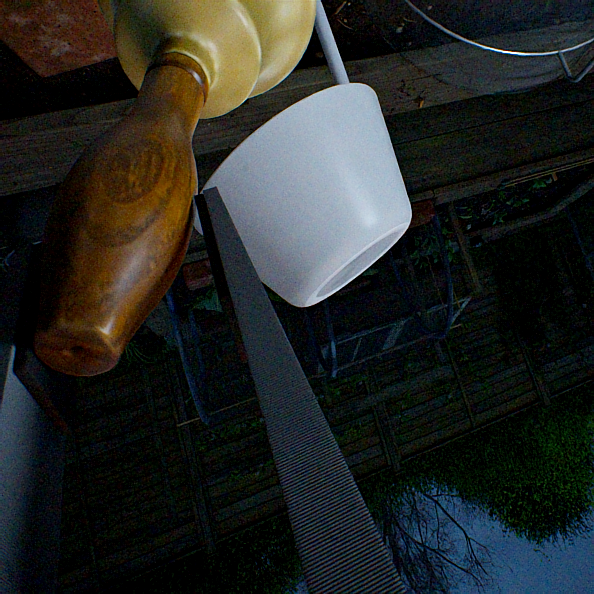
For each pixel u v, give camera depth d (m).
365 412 5.495
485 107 2.246
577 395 6.975
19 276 0.093
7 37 0.486
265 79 0.212
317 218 0.393
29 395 0.081
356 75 0.744
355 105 0.417
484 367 5.930
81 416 4.909
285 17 0.192
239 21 0.157
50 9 0.474
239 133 0.774
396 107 0.869
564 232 6.676
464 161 2.142
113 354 0.084
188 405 5.120
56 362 0.084
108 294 0.084
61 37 0.507
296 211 0.392
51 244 0.088
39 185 0.719
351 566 0.053
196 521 4.850
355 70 0.746
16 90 0.646
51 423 0.085
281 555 5.550
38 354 0.082
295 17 0.198
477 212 2.812
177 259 0.100
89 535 4.639
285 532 5.599
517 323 6.143
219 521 4.912
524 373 6.008
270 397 0.069
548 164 2.203
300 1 0.197
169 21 0.149
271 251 0.406
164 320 2.374
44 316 0.081
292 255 0.402
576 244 6.679
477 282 2.134
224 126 0.743
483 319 6.091
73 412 0.090
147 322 2.303
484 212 2.791
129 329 0.087
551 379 6.065
